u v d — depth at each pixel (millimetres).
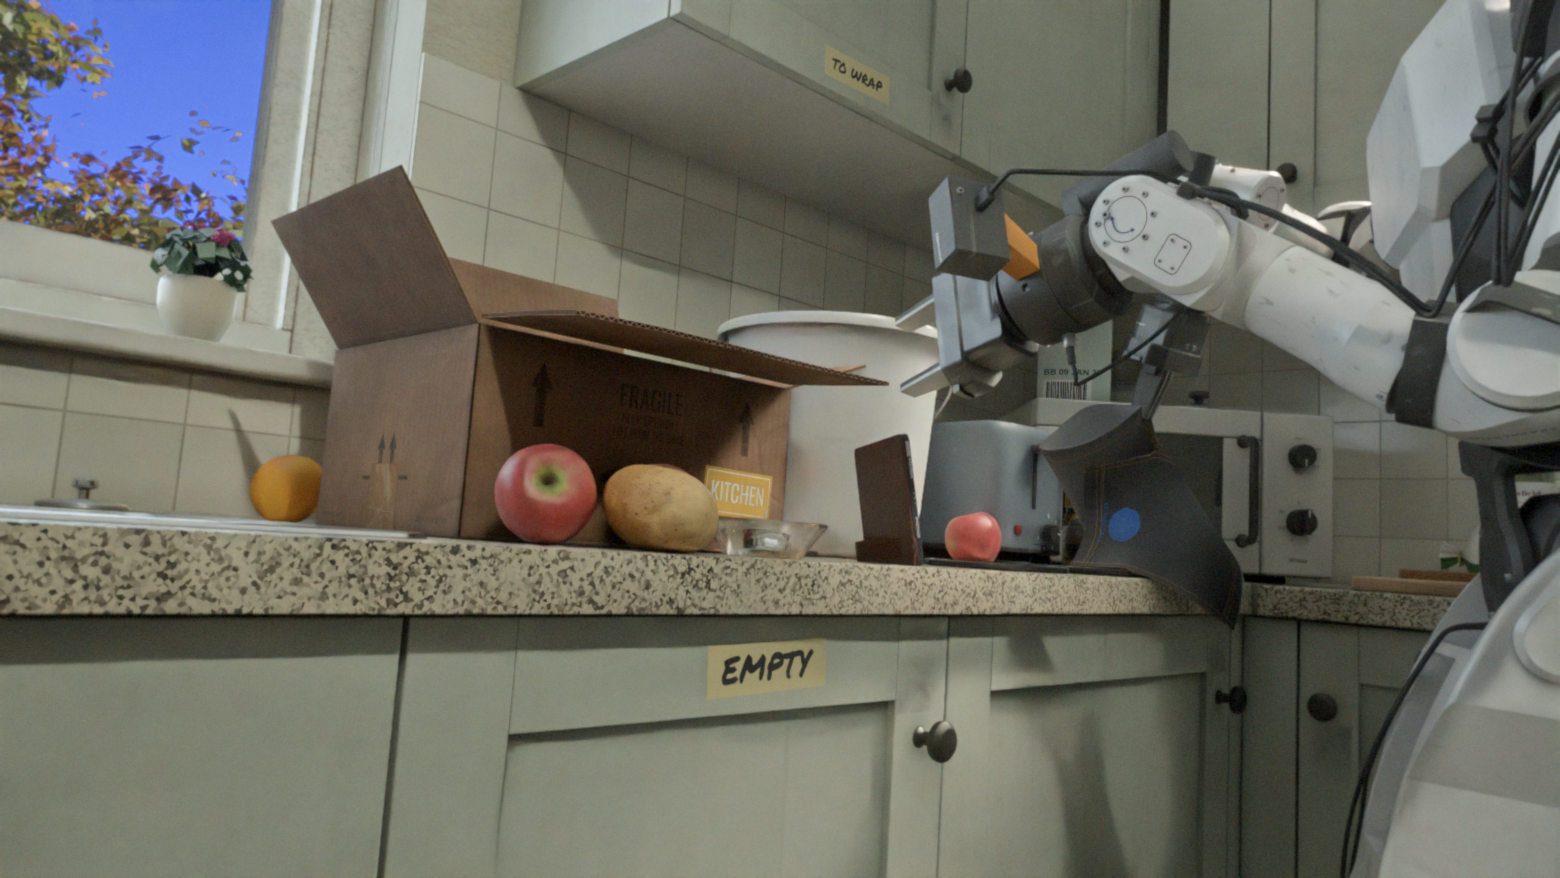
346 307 900
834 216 1744
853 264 1774
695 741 735
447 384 801
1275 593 1350
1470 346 606
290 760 536
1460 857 759
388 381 871
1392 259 921
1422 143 781
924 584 879
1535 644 728
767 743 784
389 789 575
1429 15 1596
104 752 479
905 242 1878
